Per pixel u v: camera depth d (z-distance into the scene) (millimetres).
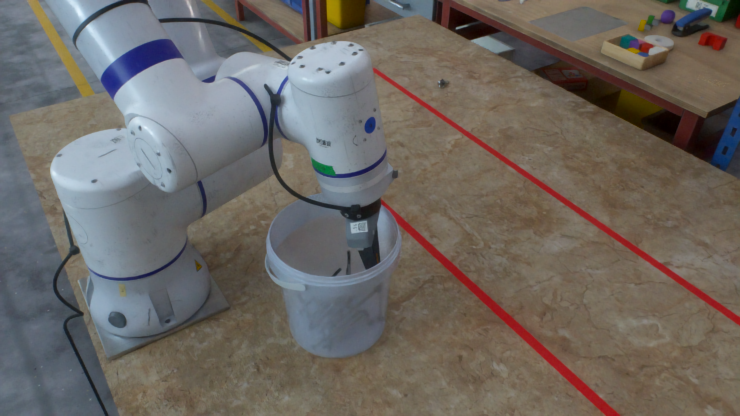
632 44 1625
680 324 986
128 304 921
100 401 1108
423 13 2207
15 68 3311
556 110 1544
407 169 1332
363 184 754
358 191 761
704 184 1294
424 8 2191
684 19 1718
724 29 1777
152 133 660
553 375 907
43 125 1473
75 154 845
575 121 1501
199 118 688
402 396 877
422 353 938
